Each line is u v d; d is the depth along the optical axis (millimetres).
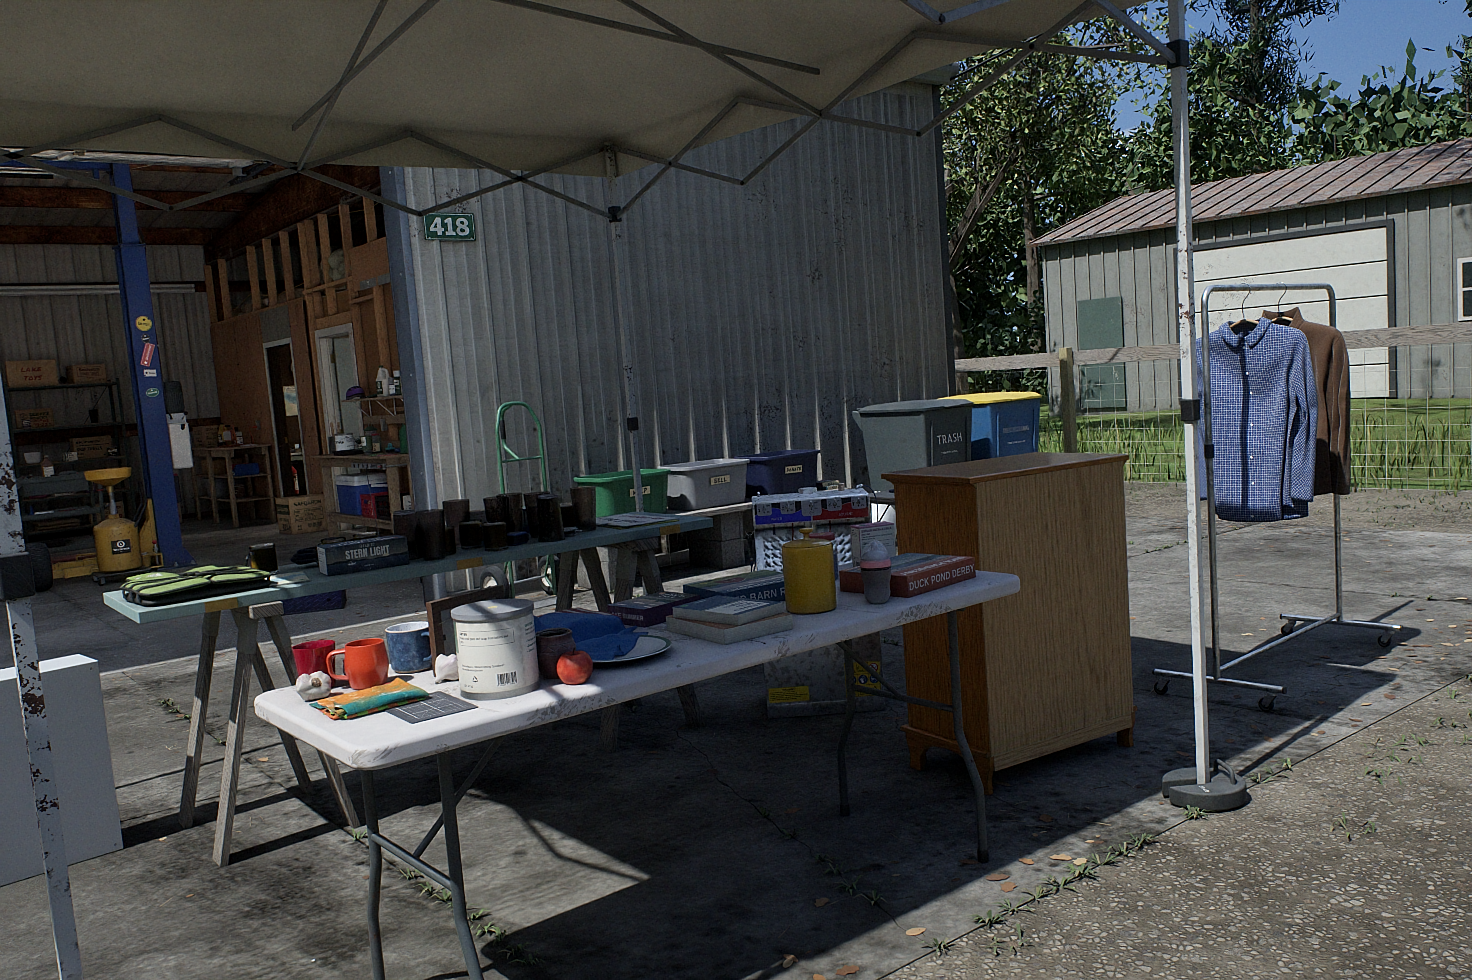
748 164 8859
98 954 2999
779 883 3111
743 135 8826
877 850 3275
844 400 9517
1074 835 3275
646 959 2757
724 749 4259
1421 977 2438
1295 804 3379
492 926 2956
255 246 13971
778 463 8500
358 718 2230
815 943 2772
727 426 8794
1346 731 3951
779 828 3485
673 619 2770
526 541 4205
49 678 3569
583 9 4302
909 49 4026
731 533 8239
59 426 13986
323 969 2828
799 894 3037
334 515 11251
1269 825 3248
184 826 3862
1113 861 3096
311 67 4331
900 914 2885
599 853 3401
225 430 14325
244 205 14045
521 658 2308
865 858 3228
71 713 3613
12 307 14270
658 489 7892
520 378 7769
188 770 3897
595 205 8068
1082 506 3755
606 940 2866
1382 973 2464
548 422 7914
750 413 8964
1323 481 4554
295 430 16151
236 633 7203
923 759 3884
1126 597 3887
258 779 4322
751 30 4212
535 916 3026
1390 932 2627
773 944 2783
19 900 3380
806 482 8703
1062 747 3761
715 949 2780
